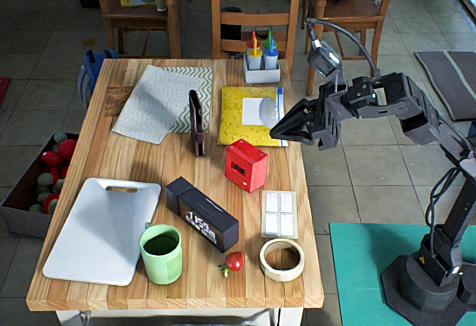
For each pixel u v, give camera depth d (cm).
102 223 118.6
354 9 299.8
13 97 306.7
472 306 125.4
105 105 152.6
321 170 266.7
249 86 161.4
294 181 131.2
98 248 113.4
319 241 232.8
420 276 122.6
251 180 124.5
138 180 130.2
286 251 115.0
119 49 341.4
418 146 282.2
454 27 381.6
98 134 142.9
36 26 369.1
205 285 108.1
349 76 331.0
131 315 116.6
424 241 123.1
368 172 266.3
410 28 379.0
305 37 366.0
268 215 122.4
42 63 334.2
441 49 358.1
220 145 140.7
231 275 110.1
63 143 246.7
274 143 140.2
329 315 205.7
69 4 394.8
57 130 259.2
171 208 122.3
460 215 110.7
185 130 144.8
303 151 277.1
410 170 268.1
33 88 313.8
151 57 309.0
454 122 298.5
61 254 112.0
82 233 116.3
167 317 117.6
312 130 77.8
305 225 120.6
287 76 166.0
